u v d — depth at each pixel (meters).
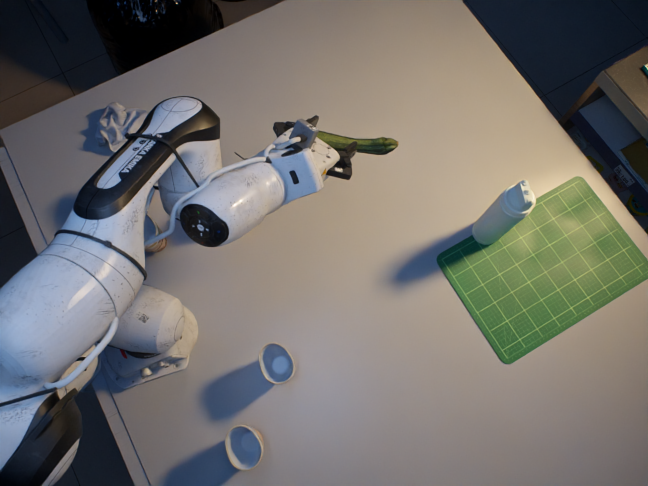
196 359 1.127
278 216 1.226
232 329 1.146
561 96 2.193
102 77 2.209
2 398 0.472
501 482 1.057
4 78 2.204
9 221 2.012
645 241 1.213
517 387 1.113
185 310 1.137
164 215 1.226
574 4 2.336
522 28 2.296
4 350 0.448
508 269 1.188
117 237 0.544
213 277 1.181
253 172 0.703
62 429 0.491
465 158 1.275
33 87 2.192
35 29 2.280
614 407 1.101
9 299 0.468
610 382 1.117
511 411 1.098
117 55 1.879
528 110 1.316
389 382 1.114
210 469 1.061
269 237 1.211
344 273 1.186
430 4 1.413
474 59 1.361
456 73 1.347
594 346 1.140
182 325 0.815
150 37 1.790
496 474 1.061
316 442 1.077
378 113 1.311
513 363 1.128
